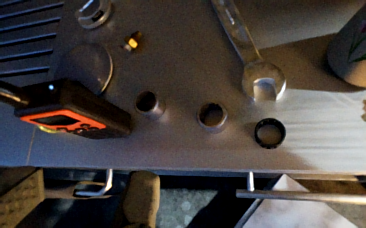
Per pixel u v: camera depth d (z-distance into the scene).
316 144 0.240
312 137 0.243
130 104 0.317
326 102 0.248
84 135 0.286
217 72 0.294
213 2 0.311
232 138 0.266
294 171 0.240
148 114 0.279
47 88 0.202
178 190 1.128
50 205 1.308
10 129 0.369
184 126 0.287
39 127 0.324
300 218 0.374
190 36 0.321
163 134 0.292
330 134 0.239
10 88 0.193
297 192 0.317
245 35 0.285
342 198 0.299
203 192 1.093
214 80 0.292
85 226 1.213
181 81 0.305
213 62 0.300
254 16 0.302
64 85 0.205
